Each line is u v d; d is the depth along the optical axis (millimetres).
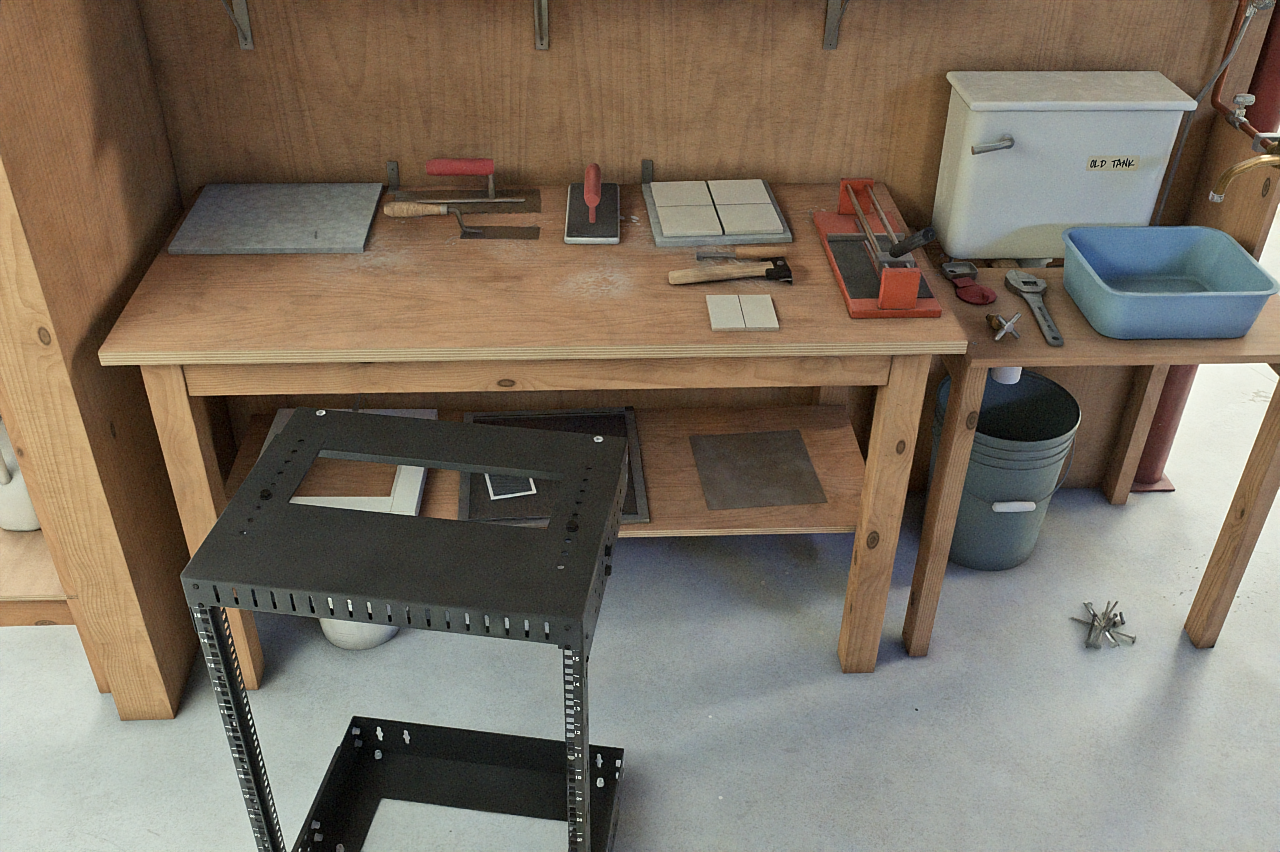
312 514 1560
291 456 1663
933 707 2320
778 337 1900
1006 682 2377
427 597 1436
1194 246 2228
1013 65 2286
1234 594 2377
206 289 1998
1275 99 2354
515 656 2413
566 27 2200
